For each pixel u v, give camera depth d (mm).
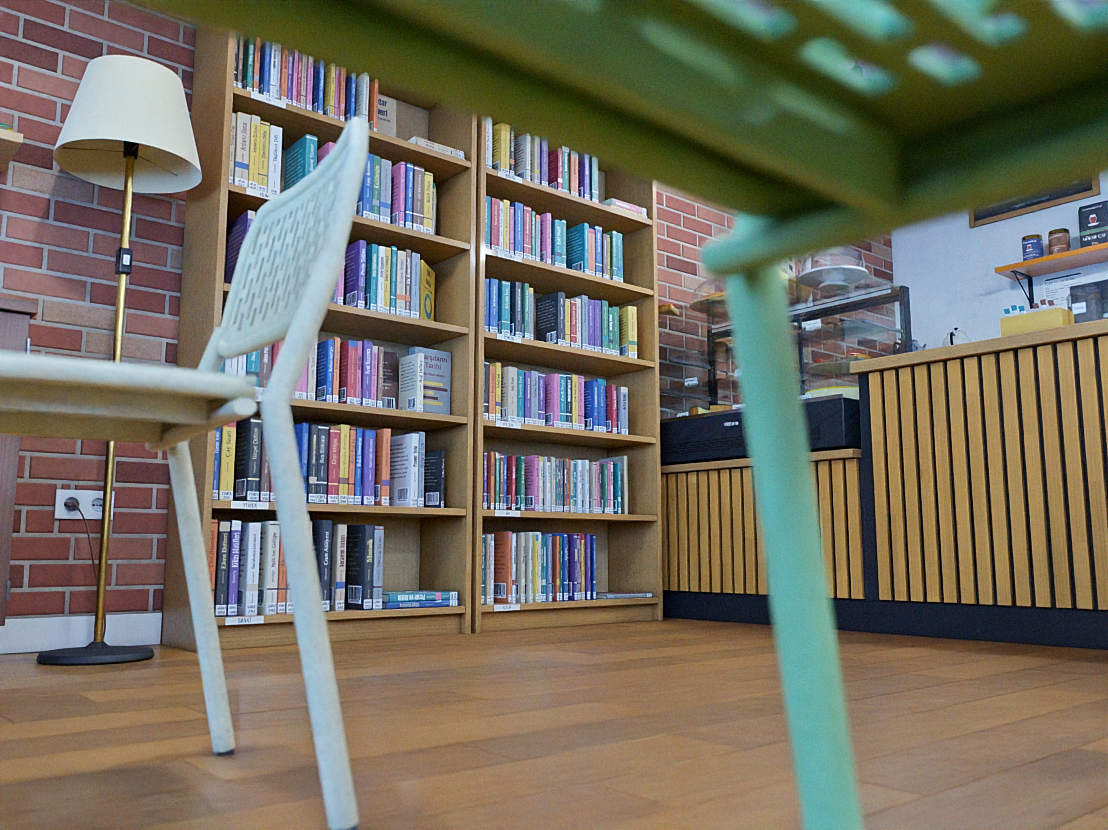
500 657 2420
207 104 2869
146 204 2868
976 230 5342
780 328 464
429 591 3146
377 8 292
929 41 312
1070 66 331
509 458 3340
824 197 422
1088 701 1720
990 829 931
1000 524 2847
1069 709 1634
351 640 2854
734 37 308
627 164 372
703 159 391
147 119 2431
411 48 298
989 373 2915
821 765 464
